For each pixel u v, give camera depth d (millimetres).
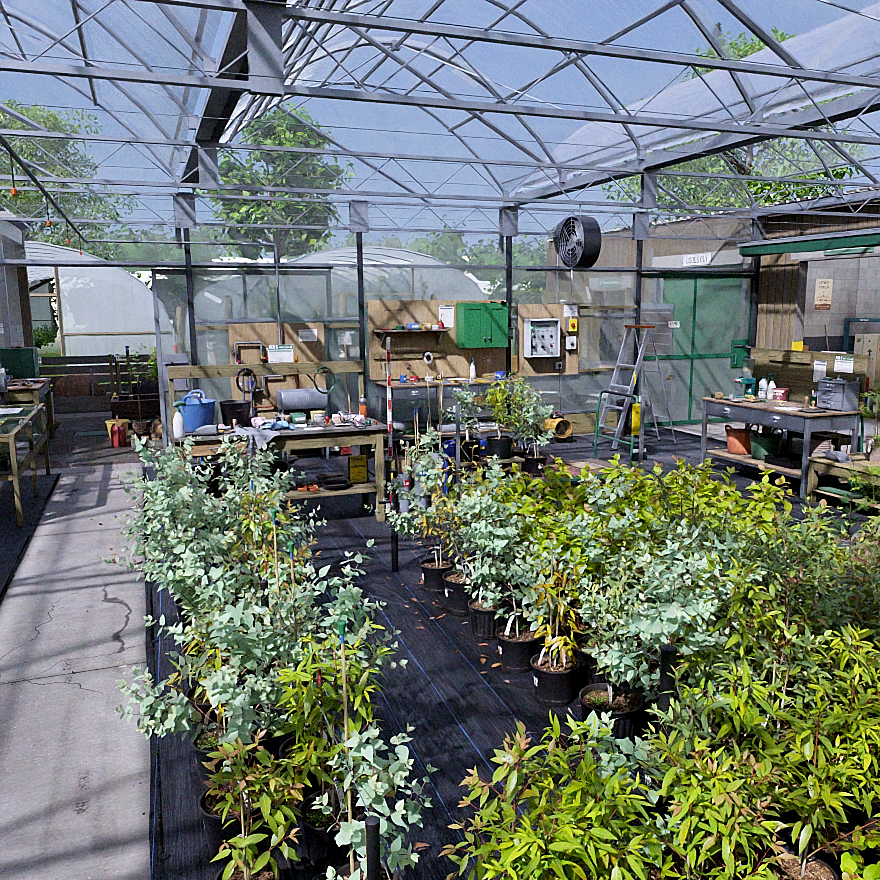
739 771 2164
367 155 6520
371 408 11700
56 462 9368
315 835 2515
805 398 7657
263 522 3916
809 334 15853
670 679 2555
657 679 2783
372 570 5473
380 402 11538
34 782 3057
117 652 4202
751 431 8109
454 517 4490
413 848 2667
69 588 5164
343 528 6508
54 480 8376
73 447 10364
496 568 3888
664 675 2559
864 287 15954
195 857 2633
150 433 10928
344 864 2548
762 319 11875
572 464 7783
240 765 2192
